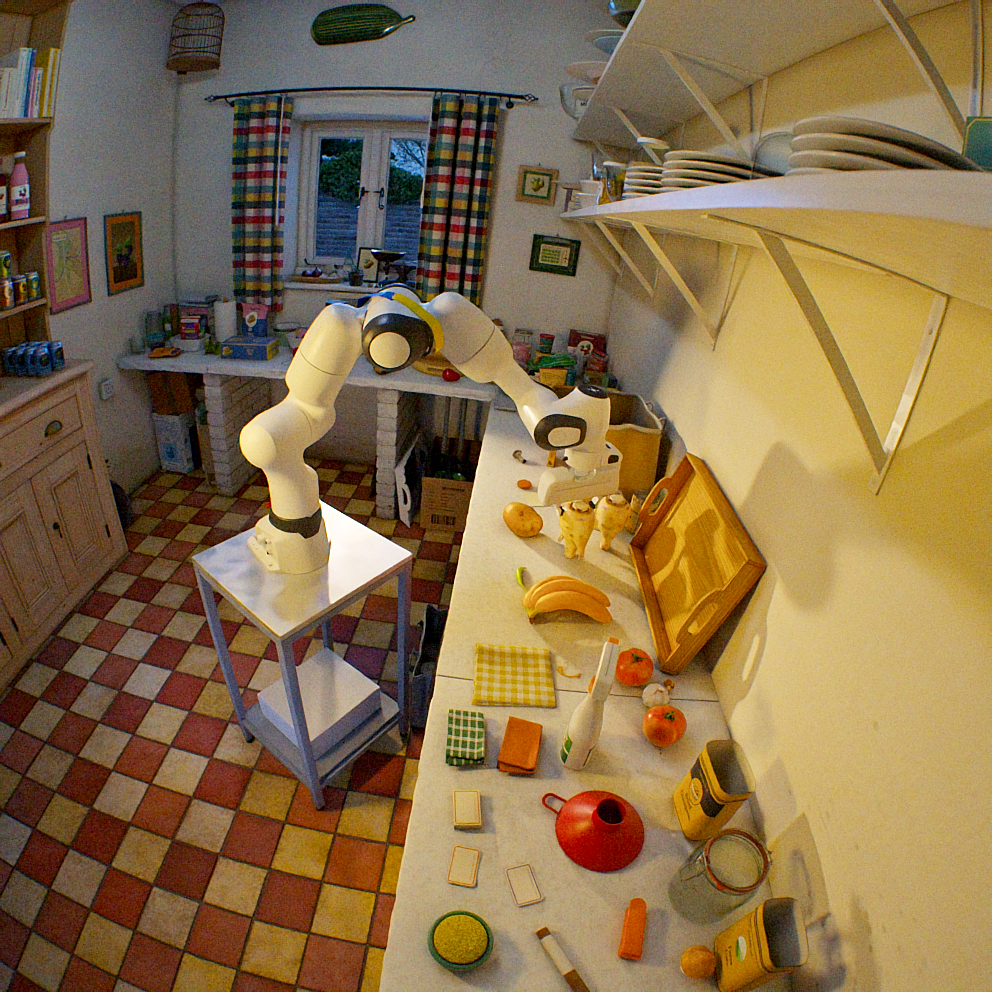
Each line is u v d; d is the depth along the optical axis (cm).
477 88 220.2
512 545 135.7
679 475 127.9
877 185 17.7
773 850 65.8
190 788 136.3
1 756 122.0
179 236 261.0
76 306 197.7
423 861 65.1
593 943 56.4
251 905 110.4
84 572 194.8
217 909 106.9
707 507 114.2
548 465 177.6
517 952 55.0
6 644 146.2
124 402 250.7
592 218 158.3
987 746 34.6
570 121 226.5
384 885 123.1
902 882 39.1
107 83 162.8
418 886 61.7
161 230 247.7
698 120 139.1
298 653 192.6
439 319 89.9
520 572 124.4
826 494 71.7
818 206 22.9
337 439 323.2
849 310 67.5
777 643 79.7
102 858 108.2
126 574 212.7
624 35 88.1
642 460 147.8
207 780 140.1
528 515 136.6
